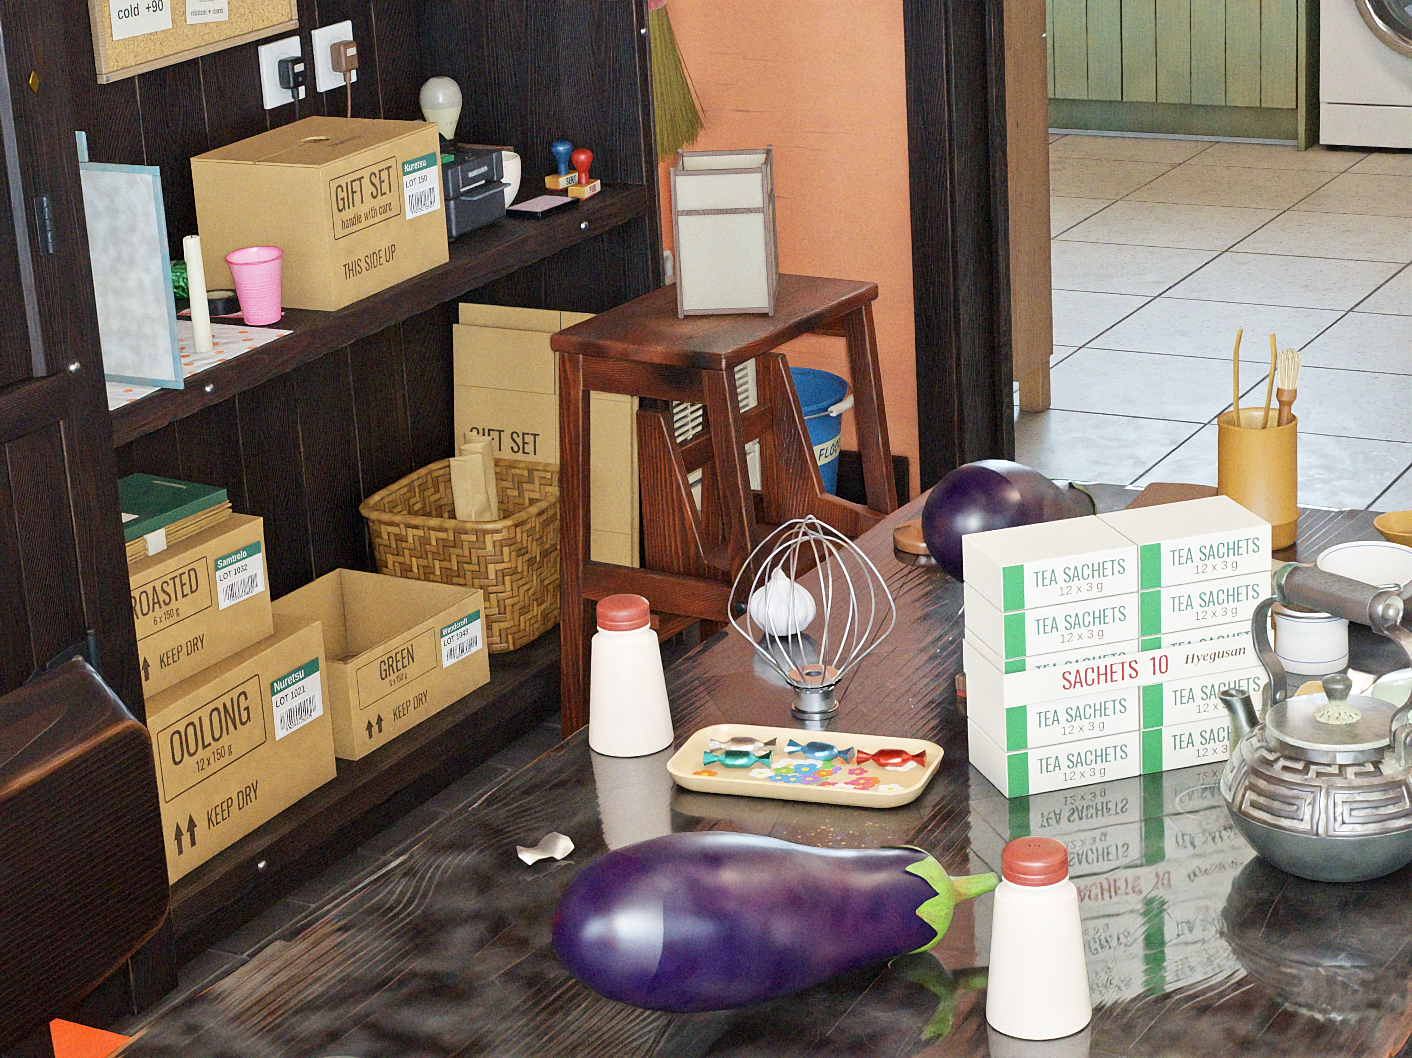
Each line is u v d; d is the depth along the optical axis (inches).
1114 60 303.23
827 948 72.26
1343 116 294.46
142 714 136.82
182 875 143.10
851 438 201.33
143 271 134.51
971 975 74.31
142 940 80.15
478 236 160.71
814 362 200.95
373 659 155.56
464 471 167.88
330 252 146.66
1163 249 262.93
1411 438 208.97
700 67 198.40
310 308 147.98
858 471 201.28
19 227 125.90
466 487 168.20
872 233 196.02
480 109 174.25
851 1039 71.60
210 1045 73.10
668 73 194.20
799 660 94.81
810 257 198.72
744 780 84.78
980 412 199.02
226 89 159.11
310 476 169.09
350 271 148.29
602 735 88.43
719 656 95.52
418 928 78.47
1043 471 206.65
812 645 95.97
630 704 87.92
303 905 148.89
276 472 166.34
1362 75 292.27
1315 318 239.30
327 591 166.84
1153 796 83.66
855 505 167.45
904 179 193.77
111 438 132.97
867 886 73.43
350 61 166.01
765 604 96.11
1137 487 108.95
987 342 198.82
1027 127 211.84
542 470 174.44
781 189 198.24
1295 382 100.65
